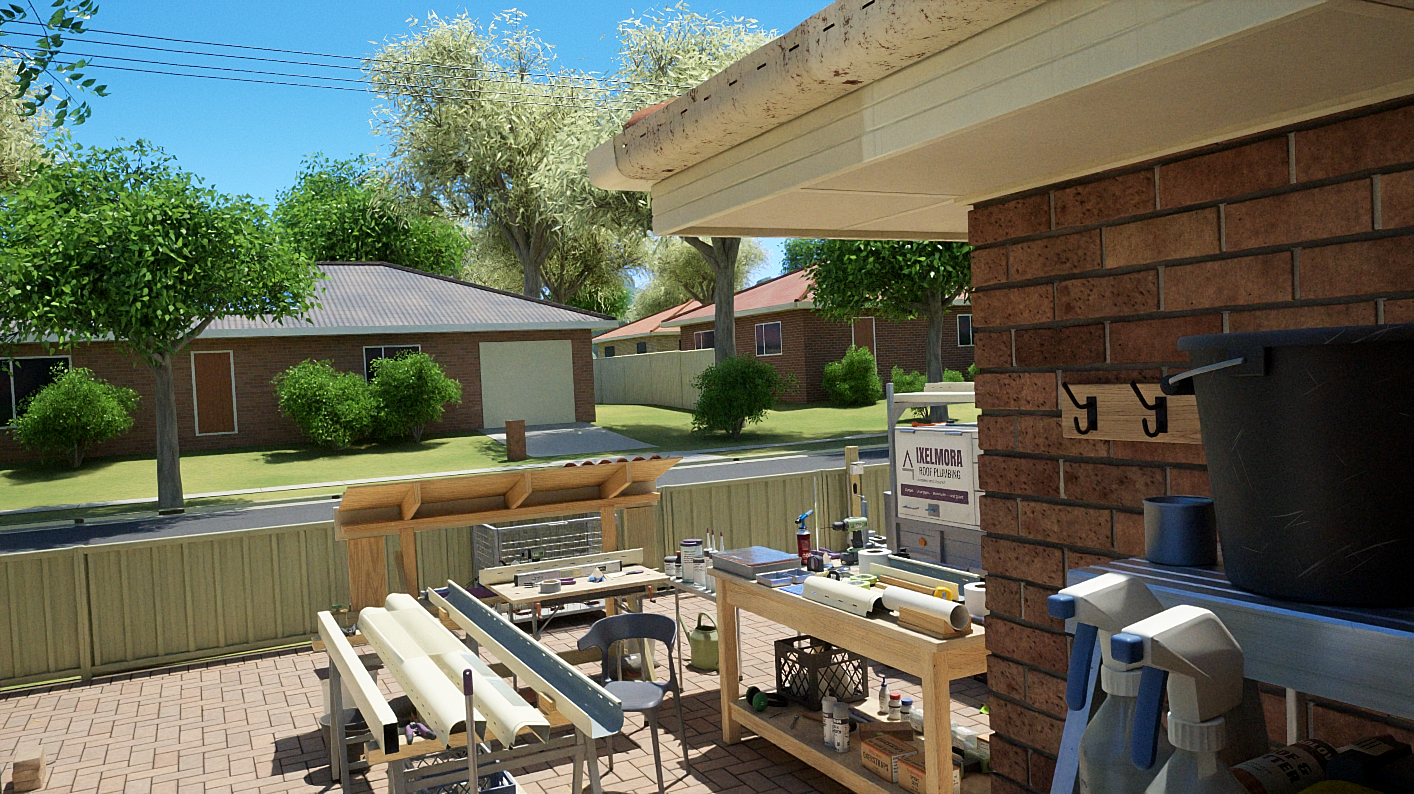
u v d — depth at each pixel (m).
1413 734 1.420
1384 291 1.422
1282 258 1.551
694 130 1.942
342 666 3.940
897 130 1.558
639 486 6.671
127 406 23.488
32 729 5.902
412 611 4.705
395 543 7.831
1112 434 1.833
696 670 6.430
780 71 1.644
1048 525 2.011
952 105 1.445
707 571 5.183
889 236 2.665
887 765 4.032
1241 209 1.607
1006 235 2.066
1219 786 0.869
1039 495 2.031
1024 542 2.084
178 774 5.085
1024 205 2.017
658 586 8.791
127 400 23.935
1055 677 2.021
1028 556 2.061
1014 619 2.121
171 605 7.144
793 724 4.699
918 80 1.507
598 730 3.193
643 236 27.377
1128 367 1.828
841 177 1.873
